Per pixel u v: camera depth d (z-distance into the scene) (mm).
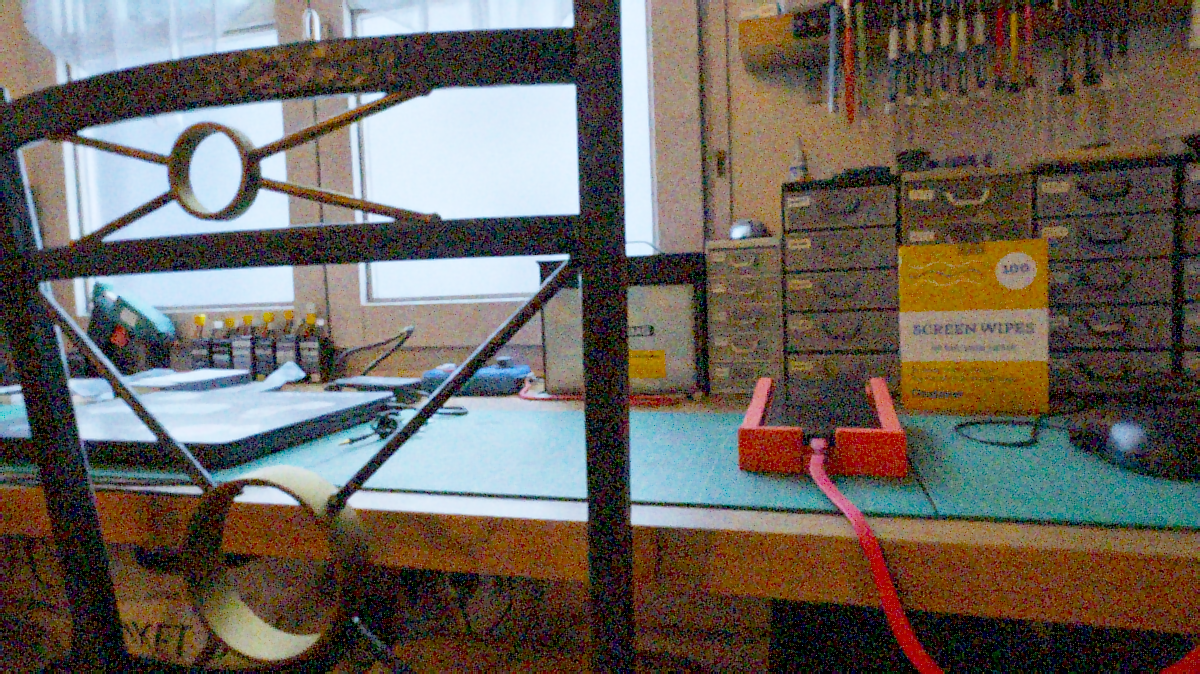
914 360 721
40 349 445
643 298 871
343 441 629
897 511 407
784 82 968
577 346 901
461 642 829
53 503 458
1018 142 893
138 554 915
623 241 340
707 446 586
